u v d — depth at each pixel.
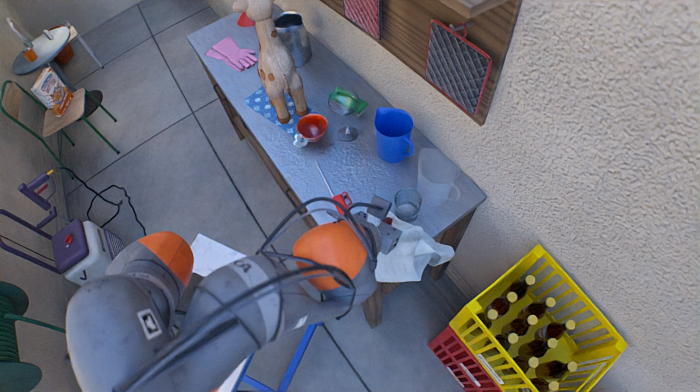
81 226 1.642
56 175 2.361
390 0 0.970
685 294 0.628
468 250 1.513
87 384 0.334
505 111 0.875
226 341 0.452
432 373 1.655
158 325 0.411
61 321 1.562
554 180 0.852
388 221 0.920
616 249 0.769
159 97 2.766
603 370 0.826
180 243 0.773
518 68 0.758
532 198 0.967
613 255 0.787
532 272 1.162
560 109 0.718
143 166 2.412
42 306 1.474
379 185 1.198
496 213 1.172
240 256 1.177
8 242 1.454
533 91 0.758
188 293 0.893
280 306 0.503
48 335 1.400
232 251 1.188
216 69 1.562
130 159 2.457
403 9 0.947
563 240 0.937
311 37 1.621
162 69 2.956
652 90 0.506
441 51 0.861
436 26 0.823
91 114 2.769
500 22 0.698
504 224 1.164
